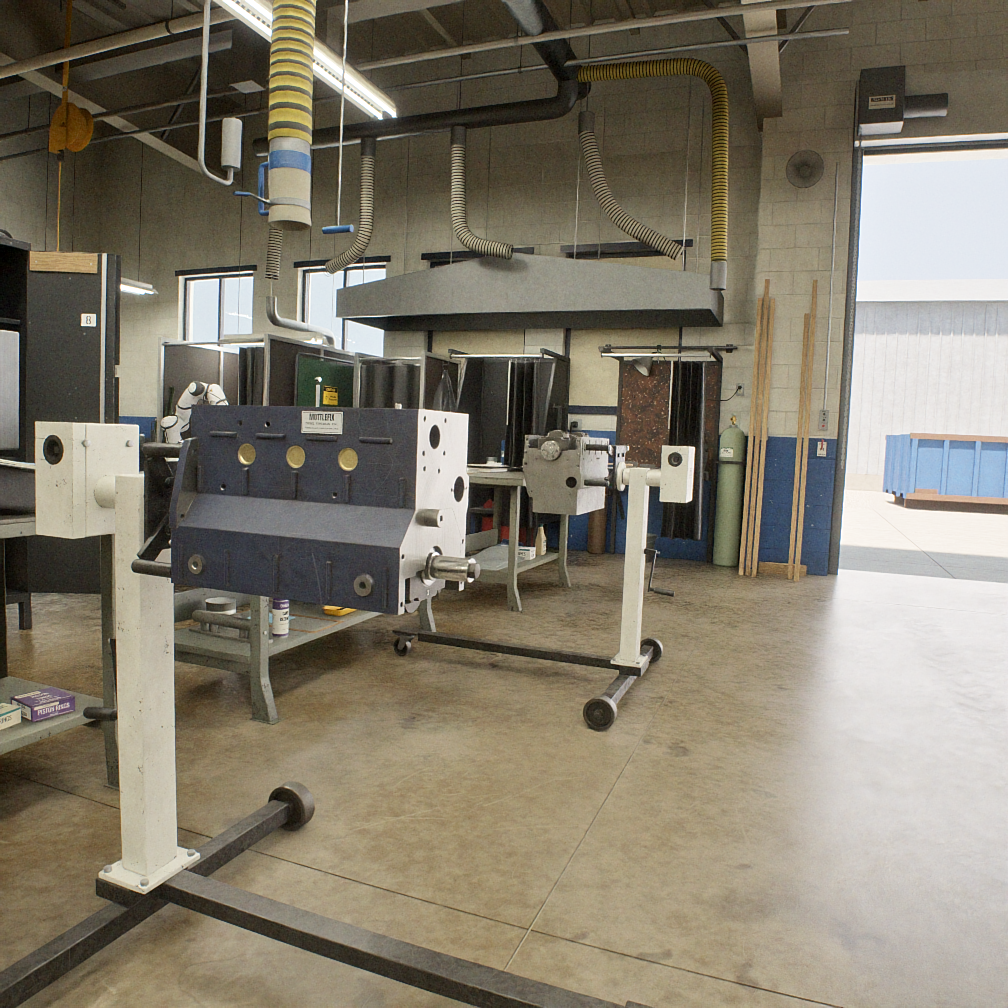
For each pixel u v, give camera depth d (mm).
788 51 6741
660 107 7187
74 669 3302
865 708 3214
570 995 1277
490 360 7900
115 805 2125
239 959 1518
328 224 8582
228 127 1972
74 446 1488
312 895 1757
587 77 6137
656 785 2423
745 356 7055
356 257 7083
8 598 3791
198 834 2006
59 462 1500
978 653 4171
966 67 6232
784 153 6586
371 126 6825
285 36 2133
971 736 2906
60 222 9294
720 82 5753
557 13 7237
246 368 7021
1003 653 4183
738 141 6952
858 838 2106
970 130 6006
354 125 6898
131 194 9628
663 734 2862
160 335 9571
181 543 1346
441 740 2728
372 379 7532
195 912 1664
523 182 7725
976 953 1596
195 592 3232
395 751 2613
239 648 2921
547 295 6672
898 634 4576
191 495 1372
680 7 6964
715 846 2051
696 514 6454
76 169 9432
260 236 8928
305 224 2265
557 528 7817
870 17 6474
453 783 2386
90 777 2287
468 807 2232
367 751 2602
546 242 7677
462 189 6608
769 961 1574
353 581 1220
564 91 6166
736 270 7035
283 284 8848
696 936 1657
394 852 1966
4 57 6218
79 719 2153
